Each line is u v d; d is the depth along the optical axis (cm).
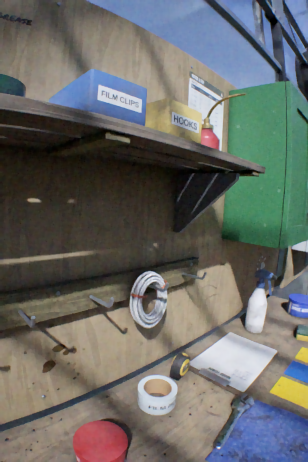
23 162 44.6
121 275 60.9
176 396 59.7
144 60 60.0
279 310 121.7
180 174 72.4
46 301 48.6
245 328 102.7
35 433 46.2
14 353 46.8
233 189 89.3
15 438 43.5
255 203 83.3
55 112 26.1
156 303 67.6
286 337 94.6
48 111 25.5
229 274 102.5
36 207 47.5
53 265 51.3
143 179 64.9
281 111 73.9
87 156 53.5
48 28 42.4
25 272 47.3
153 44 61.2
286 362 77.4
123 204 61.6
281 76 134.9
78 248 54.8
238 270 107.7
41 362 51.1
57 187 49.9
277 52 133.9
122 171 60.2
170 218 73.6
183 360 71.4
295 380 67.2
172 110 42.8
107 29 51.3
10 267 45.2
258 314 97.9
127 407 58.7
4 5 35.5
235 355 83.1
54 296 49.7
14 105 23.0
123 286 61.8
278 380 68.1
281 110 73.8
